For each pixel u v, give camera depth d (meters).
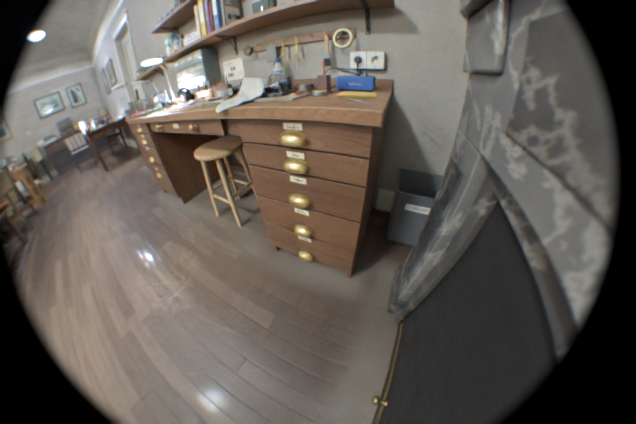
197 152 0.949
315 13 0.729
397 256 0.876
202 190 1.527
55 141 2.236
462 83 0.636
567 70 0.062
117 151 3.239
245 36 0.975
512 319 0.121
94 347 0.385
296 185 0.607
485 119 0.233
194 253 0.956
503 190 0.199
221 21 0.813
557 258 0.070
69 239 0.935
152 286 0.740
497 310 0.154
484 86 0.233
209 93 1.076
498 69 0.173
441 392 0.164
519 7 0.103
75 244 0.901
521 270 0.139
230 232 1.106
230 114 0.543
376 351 0.512
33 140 1.869
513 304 0.130
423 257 0.454
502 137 0.182
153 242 1.012
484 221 0.258
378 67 0.756
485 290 0.198
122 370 0.357
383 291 0.726
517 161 0.147
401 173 0.970
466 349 0.174
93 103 3.140
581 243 0.051
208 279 0.815
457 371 0.163
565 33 0.053
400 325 0.565
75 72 2.446
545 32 0.075
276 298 0.740
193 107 0.722
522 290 0.125
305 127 0.480
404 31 0.641
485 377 0.109
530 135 0.120
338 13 0.714
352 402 0.369
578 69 0.051
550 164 0.091
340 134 0.446
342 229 0.619
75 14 1.177
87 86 2.856
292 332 0.607
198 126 0.695
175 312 0.642
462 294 0.260
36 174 1.929
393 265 0.835
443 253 0.381
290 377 0.457
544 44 0.081
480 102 0.251
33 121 1.789
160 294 0.709
